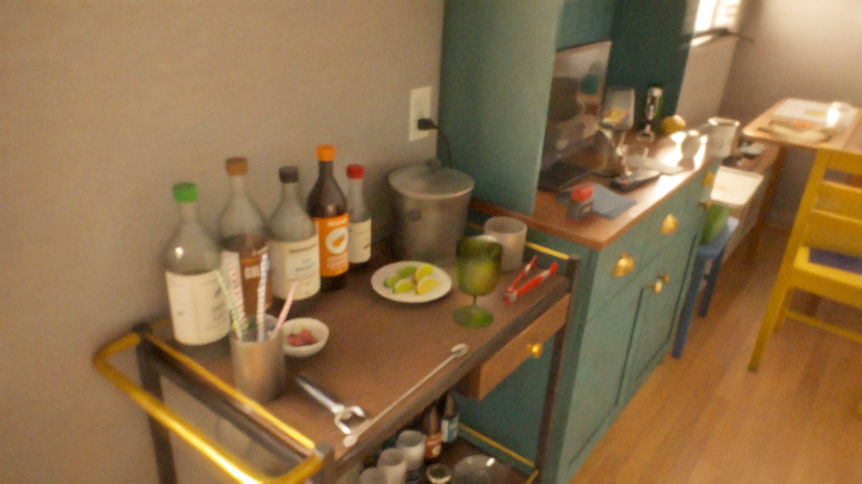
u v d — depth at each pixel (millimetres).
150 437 1102
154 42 893
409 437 1486
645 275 1722
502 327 1114
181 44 926
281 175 1029
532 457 1655
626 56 2108
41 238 852
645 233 1591
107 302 958
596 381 1682
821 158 1996
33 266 855
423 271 1229
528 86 1317
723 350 2508
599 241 1320
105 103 865
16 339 867
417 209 1220
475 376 1072
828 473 1943
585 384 1605
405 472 1428
